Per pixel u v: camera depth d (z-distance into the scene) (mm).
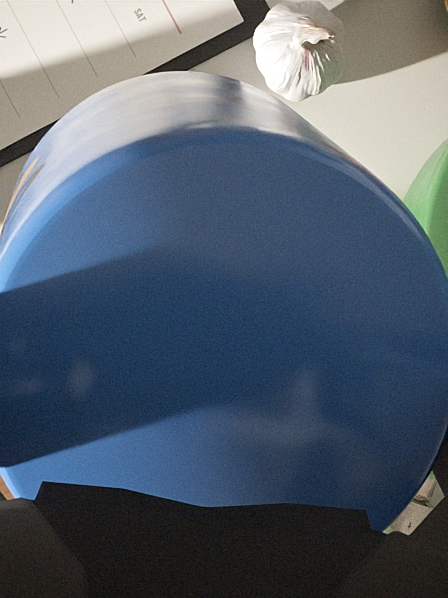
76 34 470
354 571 55
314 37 426
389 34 475
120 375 113
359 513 81
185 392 115
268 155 109
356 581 54
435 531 66
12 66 469
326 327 115
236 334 113
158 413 115
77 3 471
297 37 429
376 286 114
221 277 112
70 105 469
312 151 110
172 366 114
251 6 472
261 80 474
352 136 474
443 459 131
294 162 109
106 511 75
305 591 67
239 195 109
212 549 71
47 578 51
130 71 470
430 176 416
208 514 77
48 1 471
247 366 115
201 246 110
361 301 114
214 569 68
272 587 67
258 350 114
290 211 111
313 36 426
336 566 70
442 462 131
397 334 116
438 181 386
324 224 111
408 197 456
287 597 66
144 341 112
